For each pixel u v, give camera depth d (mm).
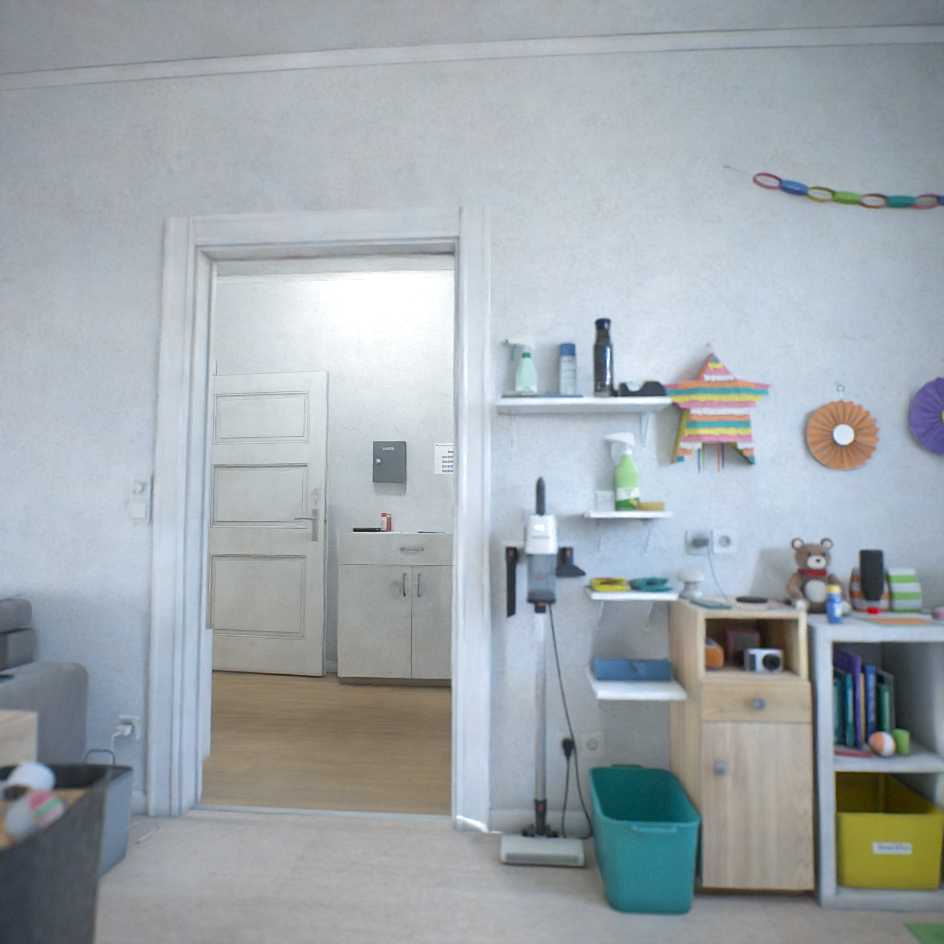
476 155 2307
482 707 2156
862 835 1715
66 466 2349
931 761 1723
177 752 2232
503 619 2188
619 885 1684
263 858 1952
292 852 1990
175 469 2303
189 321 2335
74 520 2332
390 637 3977
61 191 2427
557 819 2116
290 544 4290
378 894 1769
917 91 2200
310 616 4231
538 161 2288
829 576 1992
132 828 2127
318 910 1692
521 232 2275
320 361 4517
